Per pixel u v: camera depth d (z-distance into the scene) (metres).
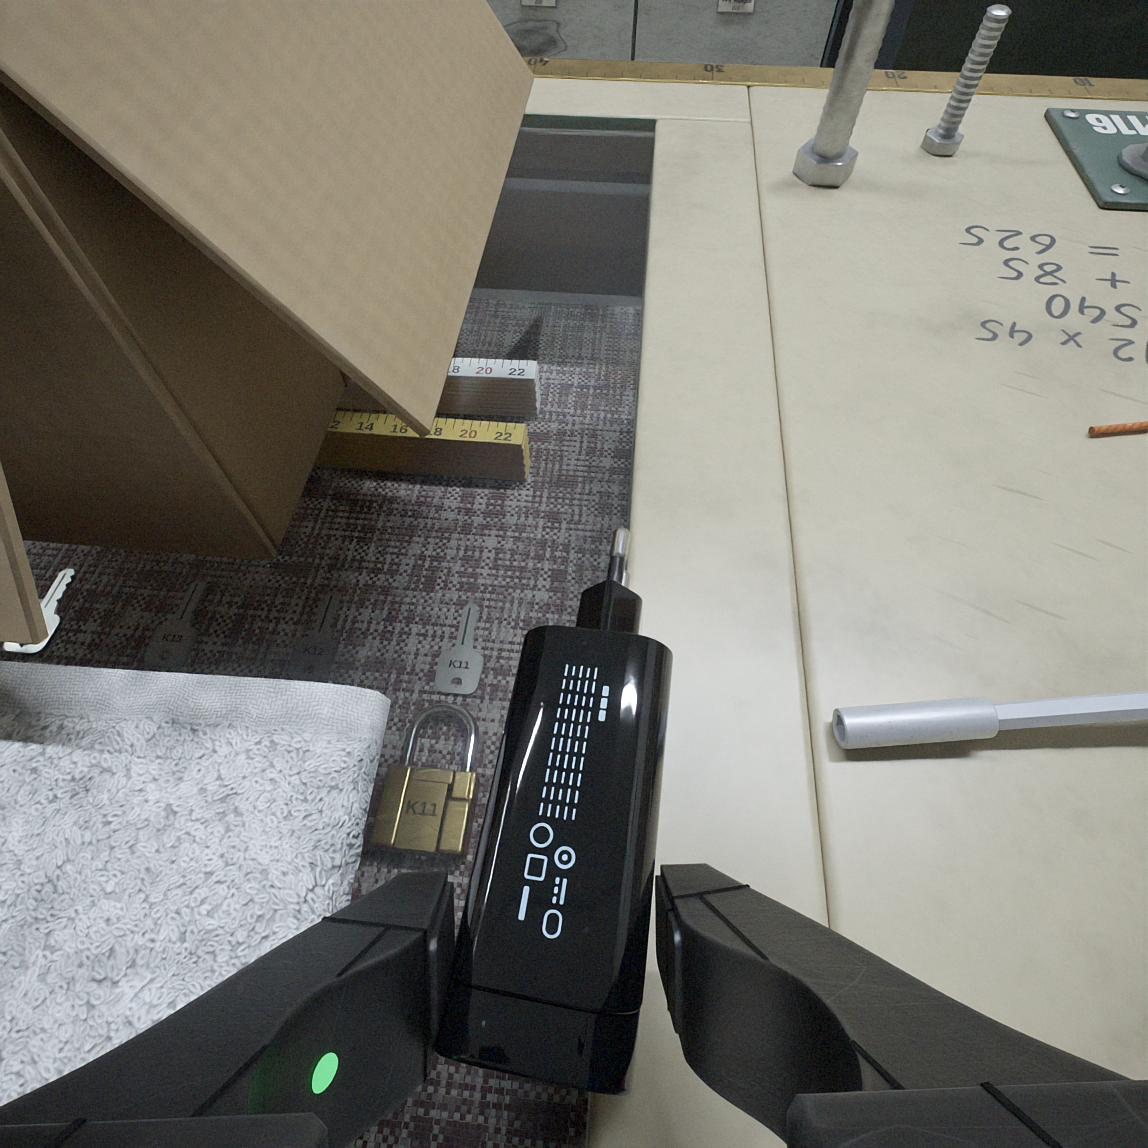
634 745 0.110
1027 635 0.185
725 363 0.245
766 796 0.162
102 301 0.126
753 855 0.154
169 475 0.168
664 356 0.248
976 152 0.327
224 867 0.126
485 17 0.232
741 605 0.190
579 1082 0.086
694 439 0.225
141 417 0.150
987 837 0.156
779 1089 0.087
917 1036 0.072
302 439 0.211
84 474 0.171
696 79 0.370
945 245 0.285
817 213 0.299
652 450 0.222
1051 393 0.236
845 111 0.288
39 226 0.112
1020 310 0.261
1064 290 0.268
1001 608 0.189
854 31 0.266
